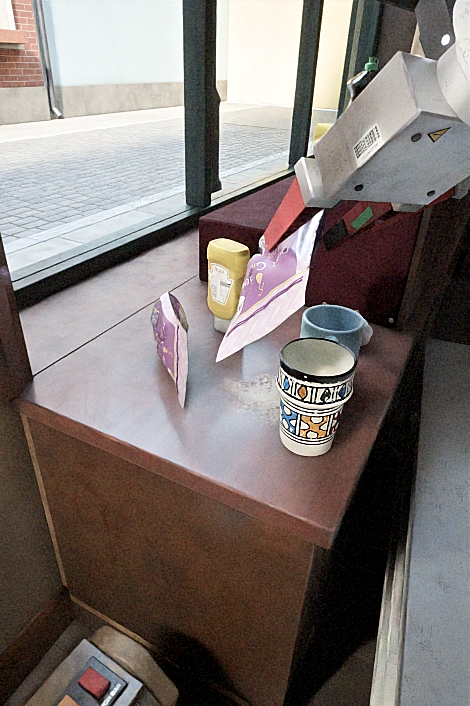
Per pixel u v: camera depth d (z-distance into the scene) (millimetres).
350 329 663
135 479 617
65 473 696
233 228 895
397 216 454
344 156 320
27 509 752
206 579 648
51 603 870
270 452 566
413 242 758
